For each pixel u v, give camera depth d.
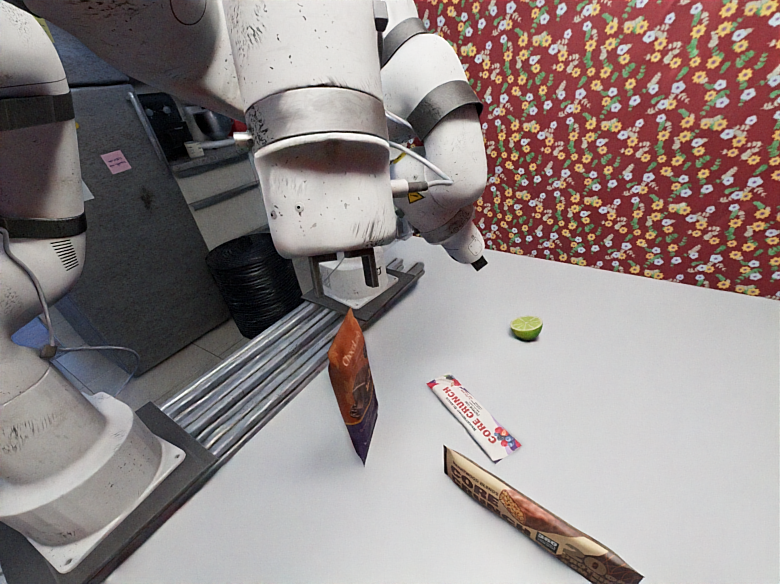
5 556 0.347
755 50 0.480
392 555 0.343
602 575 0.292
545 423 0.448
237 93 0.222
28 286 0.305
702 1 0.484
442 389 0.493
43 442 0.310
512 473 0.399
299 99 0.154
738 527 0.337
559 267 0.769
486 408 0.476
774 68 0.480
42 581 0.325
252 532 0.373
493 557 0.334
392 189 0.205
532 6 0.585
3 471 0.305
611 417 0.447
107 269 1.472
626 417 0.445
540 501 0.371
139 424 0.391
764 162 0.530
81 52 1.264
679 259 0.656
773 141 0.514
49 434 0.312
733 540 0.329
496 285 0.732
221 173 1.909
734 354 0.515
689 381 0.483
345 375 0.339
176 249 1.689
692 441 0.411
